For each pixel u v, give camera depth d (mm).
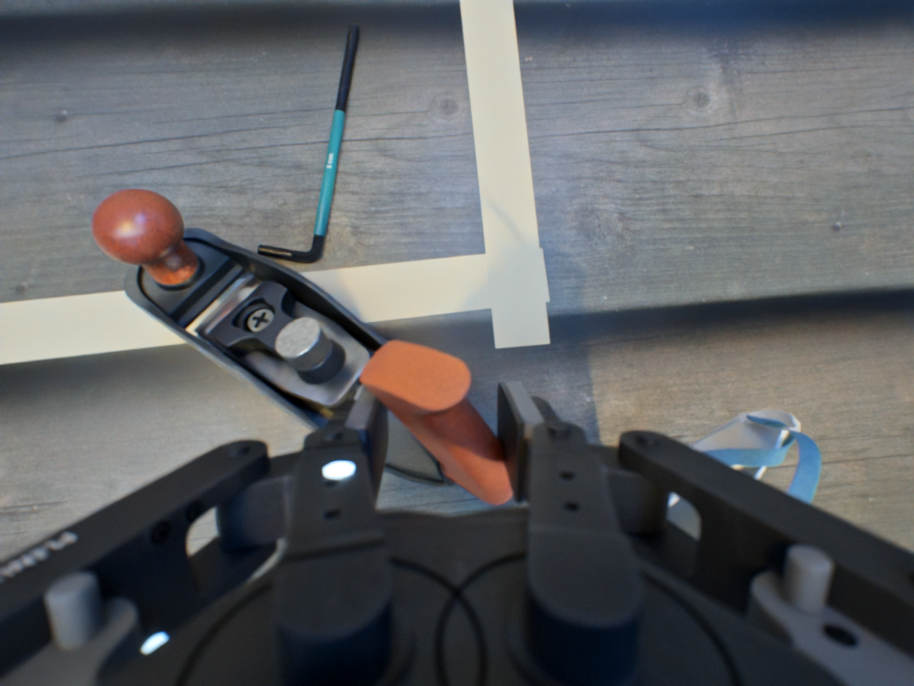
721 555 80
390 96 251
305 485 74
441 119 253
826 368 260
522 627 53
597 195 257
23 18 238
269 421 233
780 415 175
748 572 76
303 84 248
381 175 248
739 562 77
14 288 228
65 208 233
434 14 257
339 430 103
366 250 244
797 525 72
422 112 252
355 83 250
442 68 255
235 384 233
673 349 254
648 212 259
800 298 262
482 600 58
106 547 67
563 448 98
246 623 55
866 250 268
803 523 72
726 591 80
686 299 257
